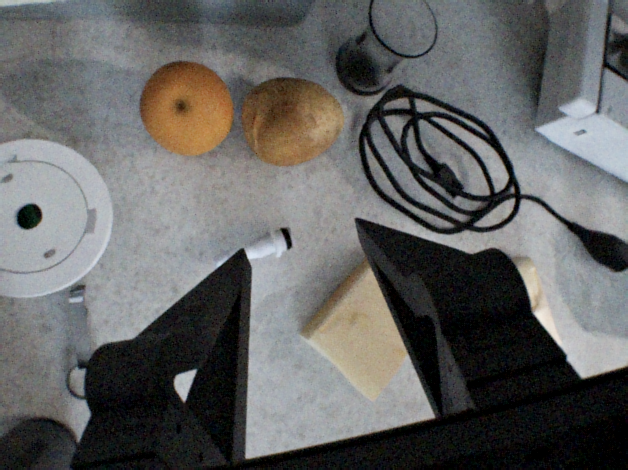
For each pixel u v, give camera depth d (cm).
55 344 28.4
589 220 45.3
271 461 6.9
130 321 30.1
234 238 33.0
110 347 8.8
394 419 35.9
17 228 24.9
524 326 7.4
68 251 25.6
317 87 30.8
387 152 37.8
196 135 27.5
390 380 33.7
